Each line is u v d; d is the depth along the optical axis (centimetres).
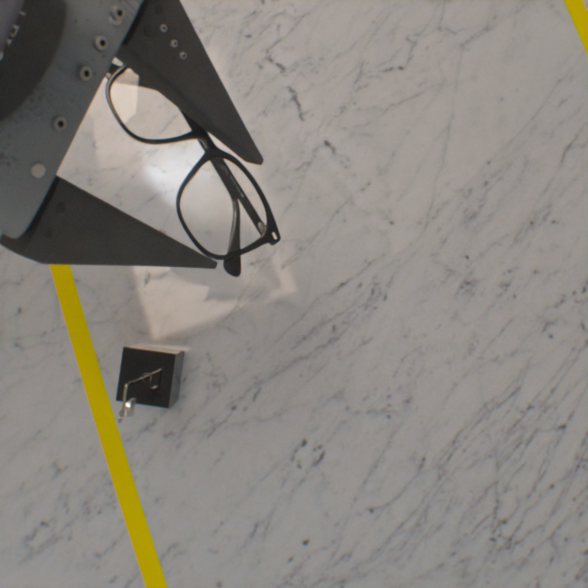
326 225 59.2
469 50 61.3
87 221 24.3
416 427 56.3
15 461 56.8
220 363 57.6
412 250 58.6
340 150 60.2
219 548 55.2
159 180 60.3
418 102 60.7
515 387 56.6
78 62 21.3
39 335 58.4
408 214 59.1
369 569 54.6
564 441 55.8
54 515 56.0
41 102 20.6
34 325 58.6
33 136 20.7
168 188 60.1
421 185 59.5
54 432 57.1
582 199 58.9
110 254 25.7
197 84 27.3
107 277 59.0
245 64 61.7
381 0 62.3
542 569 54.2
